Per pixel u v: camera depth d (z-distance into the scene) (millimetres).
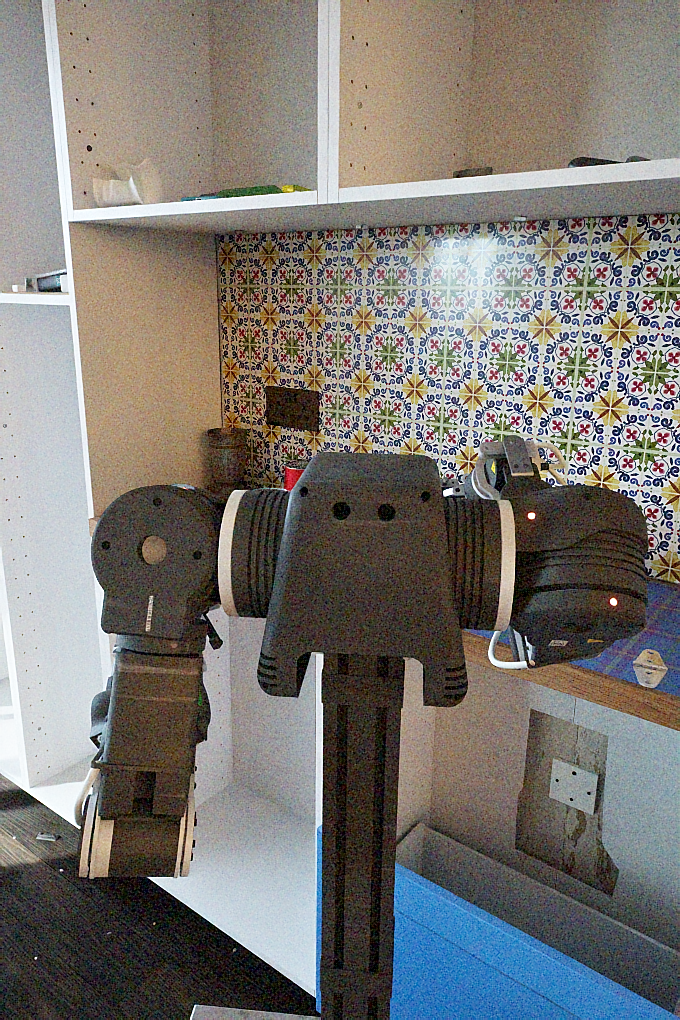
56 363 1818
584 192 882
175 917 1702
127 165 1351
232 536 534
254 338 1648
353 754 586
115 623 540
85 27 1312
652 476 1199
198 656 565
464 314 1334
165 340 1591
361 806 598
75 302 1408
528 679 978
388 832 603
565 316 1227
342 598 517
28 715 1934
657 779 1287
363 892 622
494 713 1459
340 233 1454
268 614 535
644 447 1197
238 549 531
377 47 1019
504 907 1455
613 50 1087
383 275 1417
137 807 565
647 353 1163
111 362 1494
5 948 1621
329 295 1502
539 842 1493
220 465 1658
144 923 1685
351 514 500
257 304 1622
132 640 552
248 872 1702
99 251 1429
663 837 1304
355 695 570
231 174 1564
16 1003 1499
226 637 1888
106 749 538
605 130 1115
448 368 1376
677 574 1209
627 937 1305
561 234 1203
